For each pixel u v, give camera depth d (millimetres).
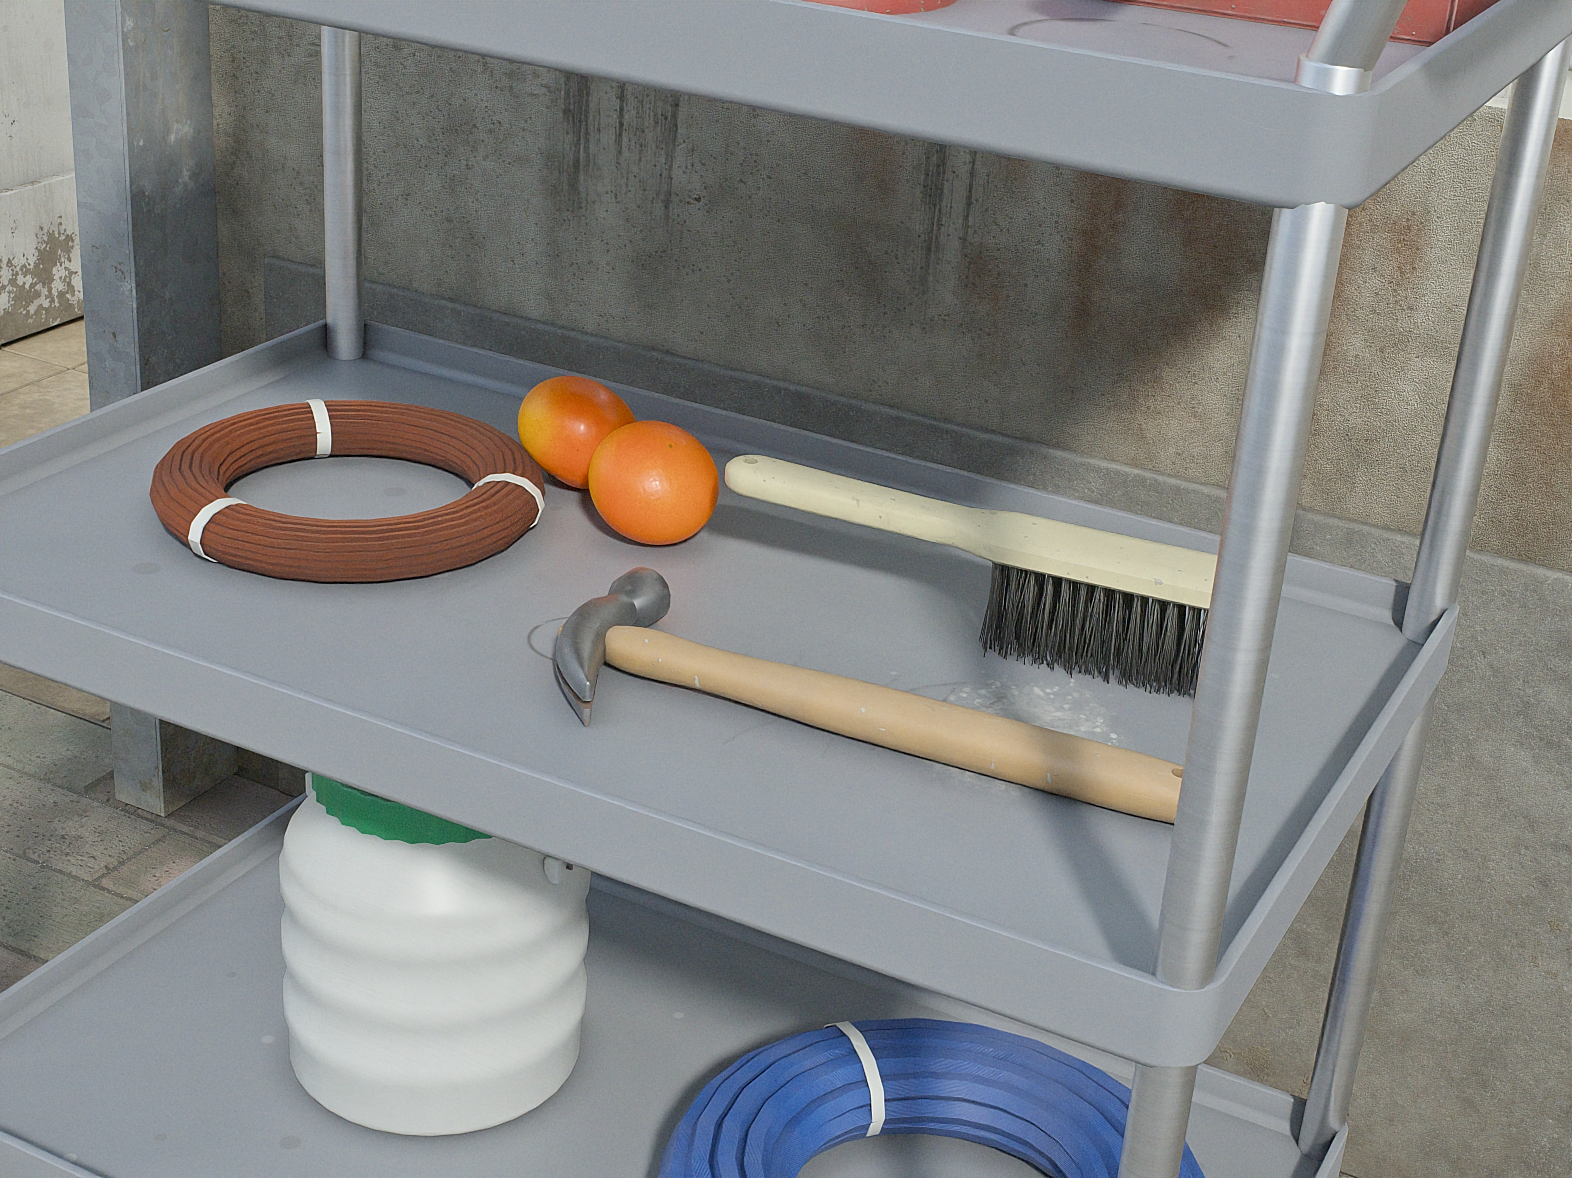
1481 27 873
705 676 1115
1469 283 1364
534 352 1692
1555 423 1370
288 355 1501
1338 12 735
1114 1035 910
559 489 1353
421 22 895
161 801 1931
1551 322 1350
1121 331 1479
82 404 2774
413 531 1214
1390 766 1275
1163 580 1134
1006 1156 1372
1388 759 1139
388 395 1474
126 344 1765
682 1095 1404
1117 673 1183
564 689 1109
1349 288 1399
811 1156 1326
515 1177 1325
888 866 998
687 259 1613
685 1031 1463
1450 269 1367
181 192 1759
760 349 1611
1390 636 1246
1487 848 1475
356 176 1481
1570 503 1382
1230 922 976
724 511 1340
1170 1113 916
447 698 1110
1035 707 1143
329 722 1054
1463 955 1510
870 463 1387
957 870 999
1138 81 769
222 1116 1357
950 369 1547
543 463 1327
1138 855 1021
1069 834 1033
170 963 1492
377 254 1741
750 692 1106
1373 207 1375
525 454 1322
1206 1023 901
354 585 1217
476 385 1500
